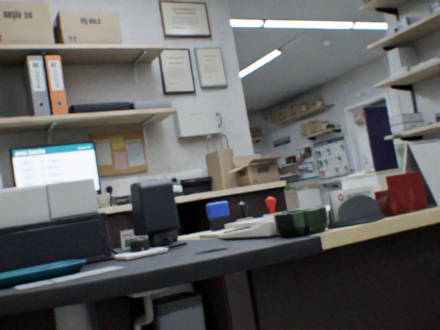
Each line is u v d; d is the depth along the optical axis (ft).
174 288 10.271
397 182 3.187
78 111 9.095
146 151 10.511
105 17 9.556
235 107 11.607
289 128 33.293
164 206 3.678
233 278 9.259
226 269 2.466
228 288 9.188
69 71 10.030
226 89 11.567
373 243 3.217
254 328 9.309
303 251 2.654
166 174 10.445
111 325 3.525
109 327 3.517
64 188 3.464
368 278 3.160
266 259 2.556
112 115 9.285
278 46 20.928
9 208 3.293
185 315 9.046
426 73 12.731
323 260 3.028
